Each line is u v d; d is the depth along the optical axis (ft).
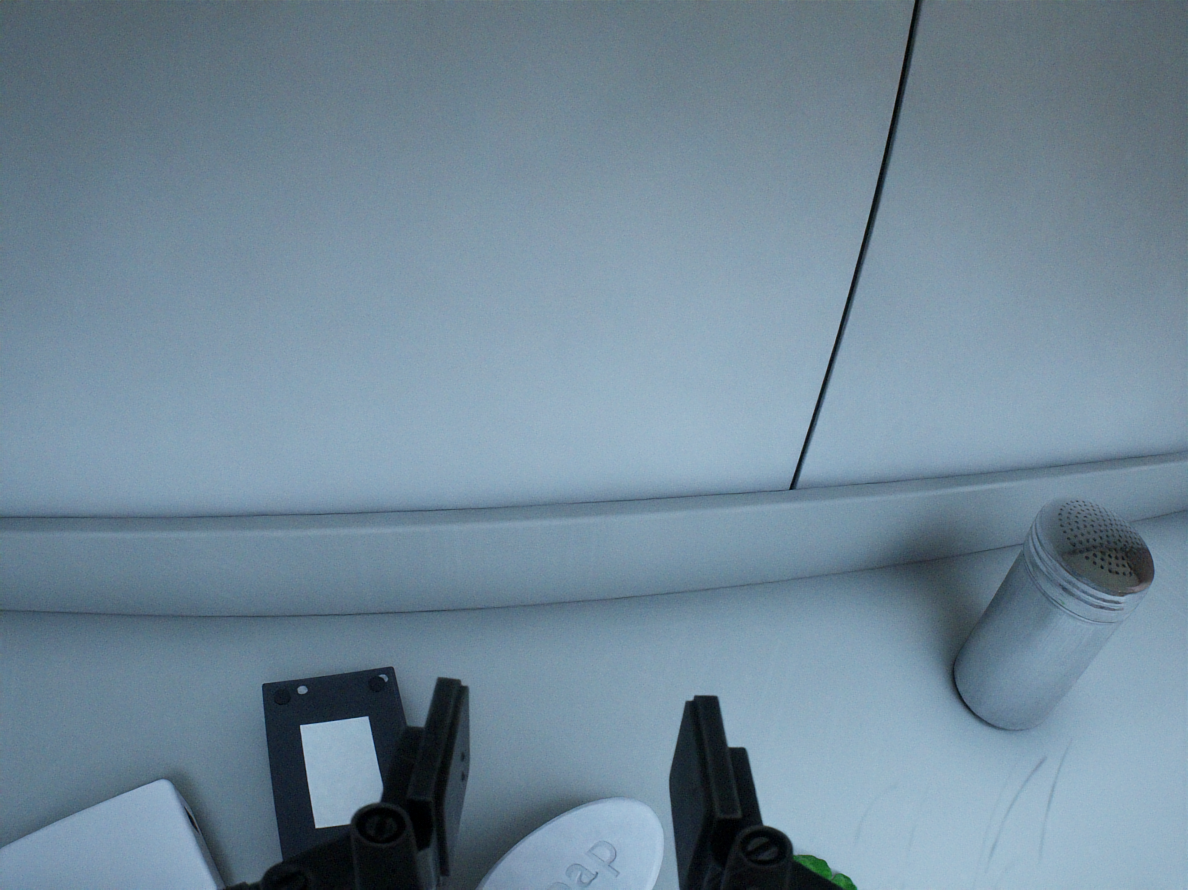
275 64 0.733
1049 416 1.349
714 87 0.858
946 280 1.098
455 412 1.062
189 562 1.056
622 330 1.039
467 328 0.989
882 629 1.279
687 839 0.465
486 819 0.921
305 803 0.825
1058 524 0.968
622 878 0.788
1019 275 1.122
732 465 1.231
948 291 1.112
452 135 0.834
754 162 0.928
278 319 0.921
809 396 1.179
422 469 1.109
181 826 0.748
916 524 1.356
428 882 0.420
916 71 0.882
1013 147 0.975
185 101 0.728
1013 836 0.910
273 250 0.866
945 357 1.192
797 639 1.248
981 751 1.050
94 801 0.812
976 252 1.077
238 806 0.866
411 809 0.420
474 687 1.107
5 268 0.772
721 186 0.940
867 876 0.870
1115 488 1.489
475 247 0.925
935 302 1.120
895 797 0.983
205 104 0.737
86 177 0.742
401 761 0.476
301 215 0.849
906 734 1.084
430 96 0.800
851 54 0.856
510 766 0.998
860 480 1.322
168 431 0.976
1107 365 1.306
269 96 0.754
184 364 0.923
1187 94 0.965
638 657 1.190
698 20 0.803
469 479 1.138
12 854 0.672
